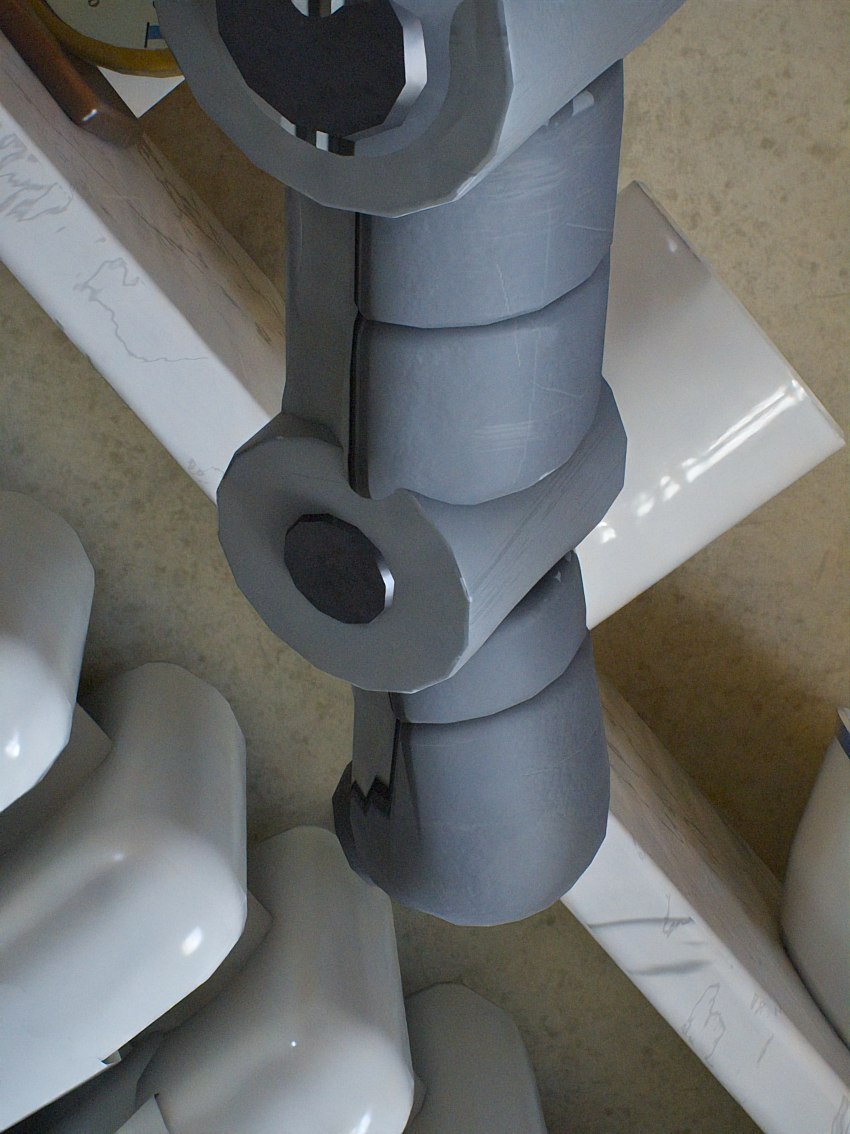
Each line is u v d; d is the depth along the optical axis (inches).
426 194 5.90
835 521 32.78
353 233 6.21
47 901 26.06
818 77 31.40
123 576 32.49
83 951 25.91
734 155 31.58
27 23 26.89
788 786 33.62
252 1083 26.54
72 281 24.42
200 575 32.54
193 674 30.64
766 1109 26.87
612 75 6.16
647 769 30.44
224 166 31.31
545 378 6.44
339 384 6.52
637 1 5.97
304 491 6.72
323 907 29.09
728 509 27.53
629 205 27.39
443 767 7.09
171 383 24.70
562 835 7.29
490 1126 28.65
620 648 33.05
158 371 24.67
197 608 32.64
